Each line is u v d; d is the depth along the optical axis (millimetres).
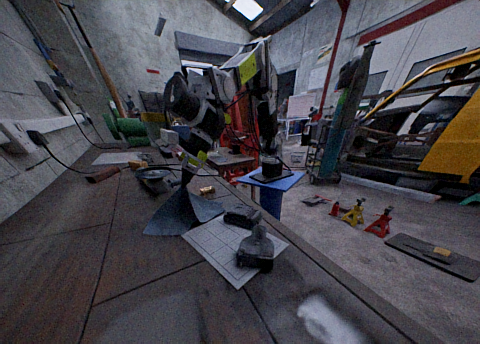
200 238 445
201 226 492
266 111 637
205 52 8901
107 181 822
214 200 642
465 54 2205
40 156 841
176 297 93
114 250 422
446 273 1514
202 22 8699
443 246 1775
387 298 1311
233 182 2932
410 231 1970
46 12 1562
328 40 7184
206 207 565
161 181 675
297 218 2238
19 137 693
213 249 409
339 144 2815
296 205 2544
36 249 438
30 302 326
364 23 6231
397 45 5692
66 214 570
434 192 2754
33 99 1036
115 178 859
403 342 256
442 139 2267
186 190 506
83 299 321
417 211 2316
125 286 336
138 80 8435
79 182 806
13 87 926
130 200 652
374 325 271
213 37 9071
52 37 1604
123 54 7968
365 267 1544
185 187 501
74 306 312
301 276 342
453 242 1824
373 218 2201
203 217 515
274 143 719
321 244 1800
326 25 7165
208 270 360
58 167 932
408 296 1332
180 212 533
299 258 383
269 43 524
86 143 1492
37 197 672
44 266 392
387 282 1422
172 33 8372
